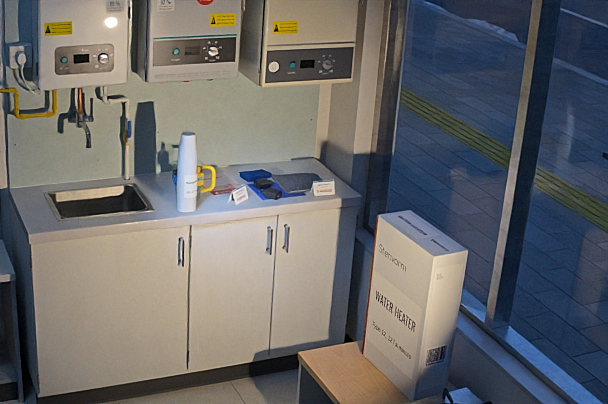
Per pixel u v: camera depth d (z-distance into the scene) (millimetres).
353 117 4136
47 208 3673
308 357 3590
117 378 3859
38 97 3739
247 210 3798
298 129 4283
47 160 3852
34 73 3650
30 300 3621
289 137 4280
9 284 3705
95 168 3953
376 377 3493
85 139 3887
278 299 4042
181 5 3686
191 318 3899
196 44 3772
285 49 3773
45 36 3519
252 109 4152
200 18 3739
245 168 4196
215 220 3756
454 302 3264
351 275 4305
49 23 3507
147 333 3839
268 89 4148
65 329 3678
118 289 3710
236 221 3817
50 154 3848
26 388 3980
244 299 3971
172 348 3915
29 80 3697
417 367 3304
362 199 4281
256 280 3960
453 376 3616
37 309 3597
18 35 3612
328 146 4382
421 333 3258
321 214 3971
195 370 4025
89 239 3581
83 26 3566
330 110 4326
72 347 3720
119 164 3991
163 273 3767
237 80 4072
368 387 3430
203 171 4132
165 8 3664
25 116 3681
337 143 4298
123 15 3615
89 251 3599
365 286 4194
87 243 3583
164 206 3767
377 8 3954
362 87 4066
